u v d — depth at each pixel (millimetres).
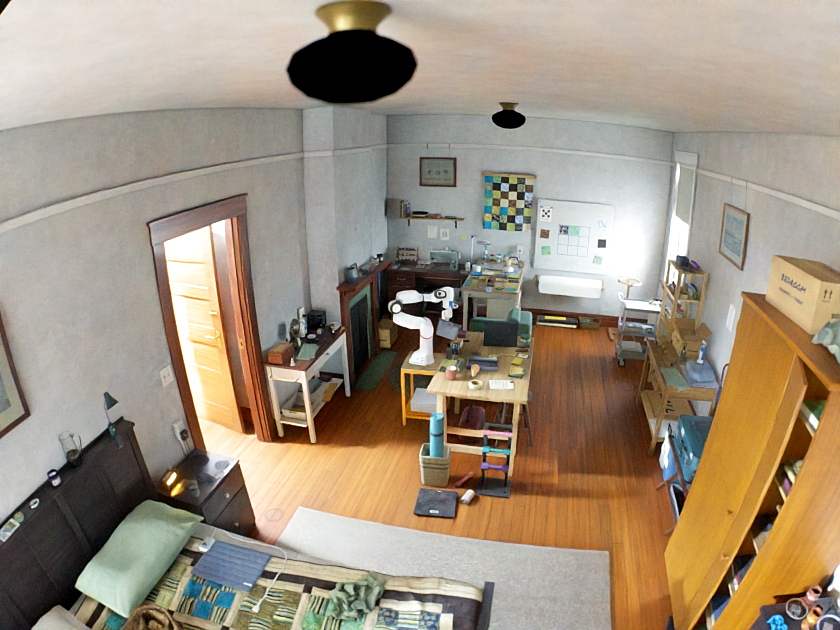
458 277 6582
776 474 1731
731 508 2033
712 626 1994
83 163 1870
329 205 4446
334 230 4537
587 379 5483
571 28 1043
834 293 1617
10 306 1546
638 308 5492
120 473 2272
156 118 2342
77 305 2002
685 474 3024
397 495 3691
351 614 1966
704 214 4544
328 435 4405
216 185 3100
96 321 2157
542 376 5545
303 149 4267
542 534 3305
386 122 6408
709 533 2246
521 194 6451
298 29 1043
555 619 2596
